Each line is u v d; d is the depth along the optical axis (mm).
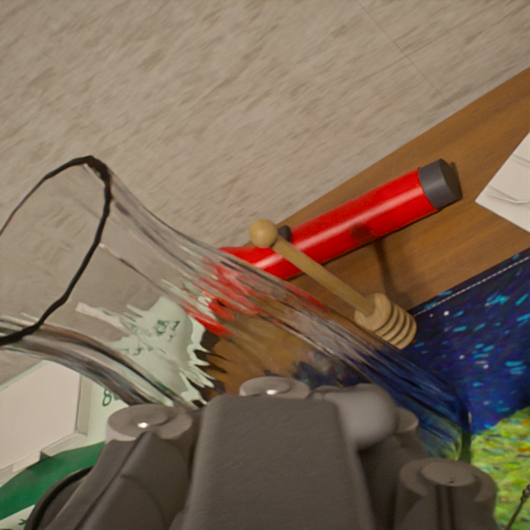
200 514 61
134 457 127
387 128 486
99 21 415
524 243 393
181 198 515
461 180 438
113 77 442
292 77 452
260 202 524
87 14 412
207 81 449
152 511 119
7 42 420
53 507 400
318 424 77
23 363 636
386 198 431
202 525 59
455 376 382
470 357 381
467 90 469
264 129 478
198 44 430
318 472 68
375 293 403
